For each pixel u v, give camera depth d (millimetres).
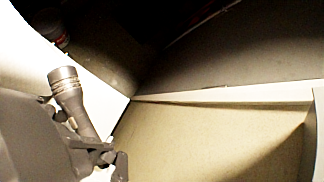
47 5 459
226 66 318
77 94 110
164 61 1000
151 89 806
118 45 1134
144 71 1305
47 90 159
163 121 431
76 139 58
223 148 188
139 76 1268
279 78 154
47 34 482
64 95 95
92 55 978
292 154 81
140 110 726
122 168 71
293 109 108
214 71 356
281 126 117
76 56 883
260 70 205
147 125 519
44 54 113
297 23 132
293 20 144
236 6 477
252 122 168
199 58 497
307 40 106
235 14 439
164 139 358
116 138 813
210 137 230
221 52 379
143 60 1302
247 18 337
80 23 878
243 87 216
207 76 373
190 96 364
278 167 89
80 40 897
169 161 279
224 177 149
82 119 114
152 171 300
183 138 296
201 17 955
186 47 745
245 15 359
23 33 56
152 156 349
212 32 545
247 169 127
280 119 123
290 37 149
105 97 283
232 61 305
